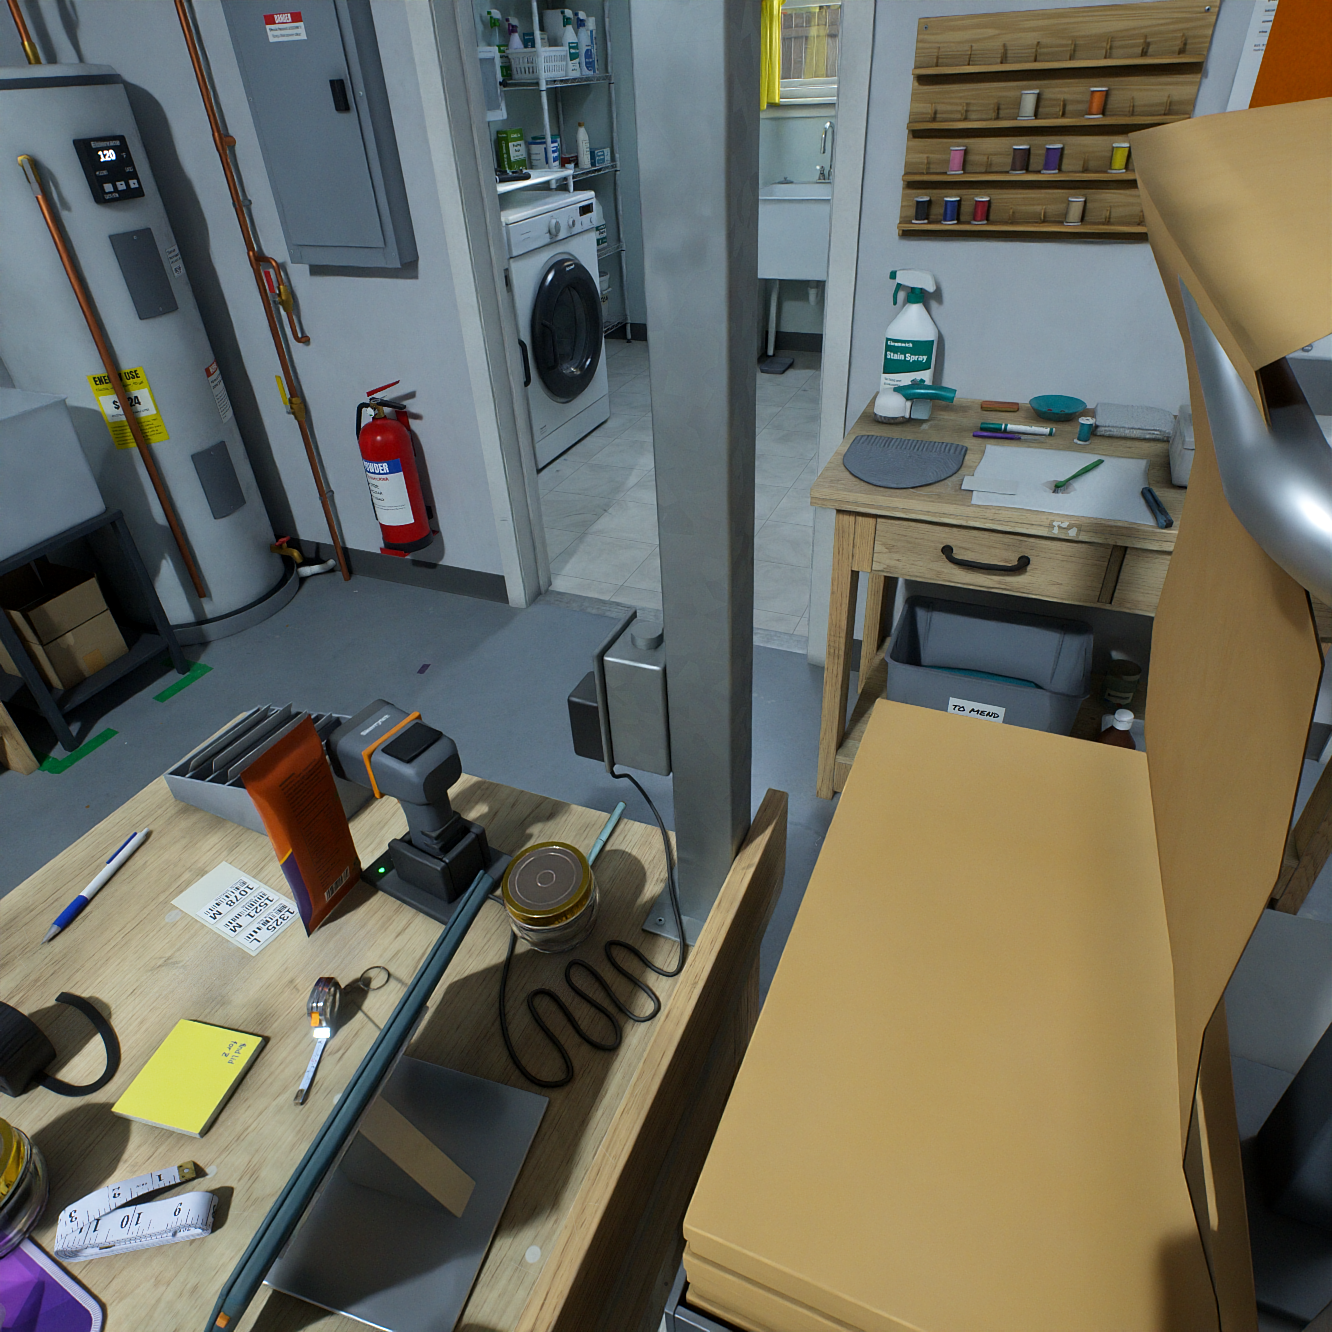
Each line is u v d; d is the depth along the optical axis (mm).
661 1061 566
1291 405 133
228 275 2547
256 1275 395
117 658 2442
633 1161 530
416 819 758
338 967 745
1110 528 1390
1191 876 246
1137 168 304
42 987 743
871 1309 331
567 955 743
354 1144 553
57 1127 642
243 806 865
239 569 2712
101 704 2466
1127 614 2033
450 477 2628
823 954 461
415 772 705
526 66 4059
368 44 1982
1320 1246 447
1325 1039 432
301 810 706
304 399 2692
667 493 537
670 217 446
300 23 1955
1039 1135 380
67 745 2279
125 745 2306
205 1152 622
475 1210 576
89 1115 648
